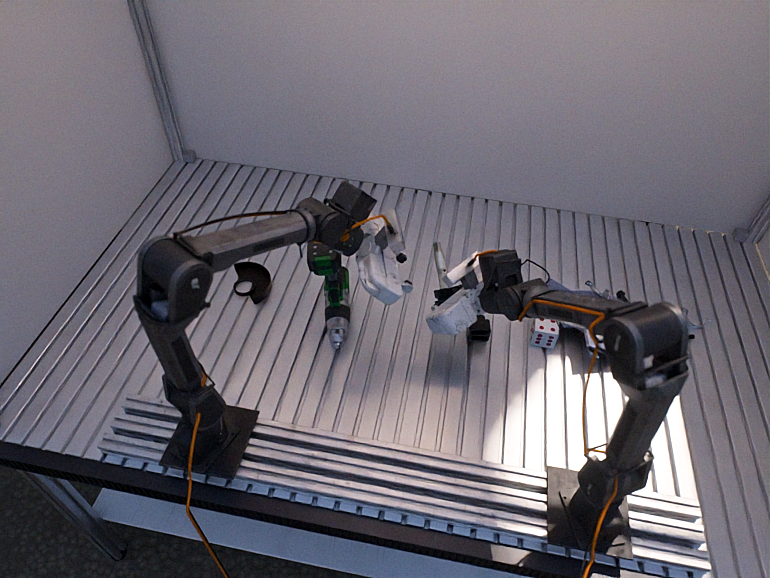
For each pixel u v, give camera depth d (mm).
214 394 895
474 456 1056
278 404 1124
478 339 1239
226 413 1060
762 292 1372
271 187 1597
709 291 1379
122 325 1248
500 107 1379
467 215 1533
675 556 916
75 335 1217
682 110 1300
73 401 1117
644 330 680
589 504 890
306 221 894
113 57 1312
